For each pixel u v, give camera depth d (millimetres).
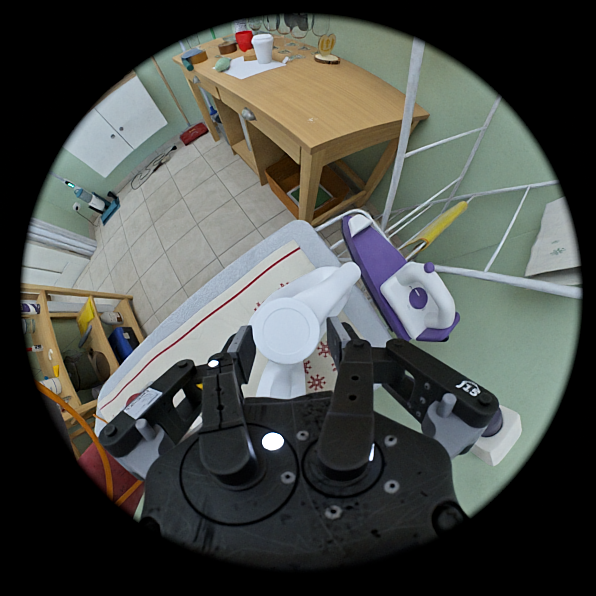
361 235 349
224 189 1278
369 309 357
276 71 415
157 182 1272
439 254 941
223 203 1268
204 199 1268
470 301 445
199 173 1285
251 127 729
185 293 1213
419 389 61
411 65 98
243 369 95
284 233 362
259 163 1037
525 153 231
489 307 348
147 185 1268
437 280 236
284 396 151
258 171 1105
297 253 359
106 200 1156
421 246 459
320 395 61
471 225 623
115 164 843
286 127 385
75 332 685
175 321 343
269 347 102
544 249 169
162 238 1236
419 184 757
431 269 233
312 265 358
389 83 429
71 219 900
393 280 316
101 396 314
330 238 1270
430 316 295
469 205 571
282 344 103
